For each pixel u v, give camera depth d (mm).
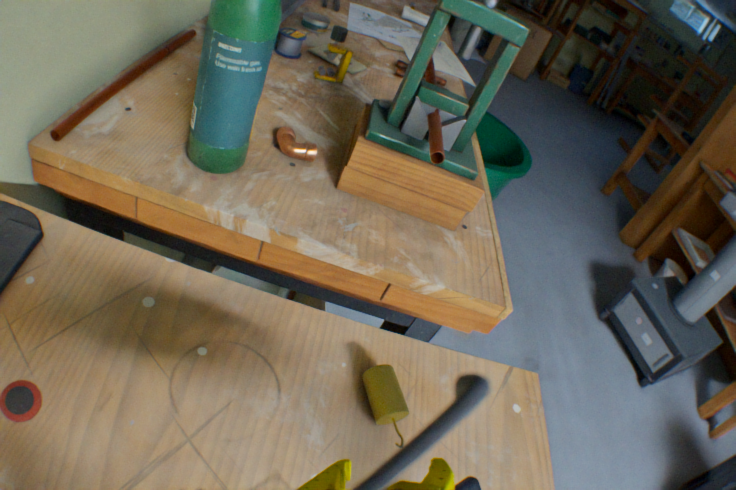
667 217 2532
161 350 313
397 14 1409
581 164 3626
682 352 1637
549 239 2466
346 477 216
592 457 1450
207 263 1513
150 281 352
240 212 477
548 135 3828
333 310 1565
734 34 4963
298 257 503
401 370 378
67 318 298
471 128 539
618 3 4628
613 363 1880
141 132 515
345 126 696
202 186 485
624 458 1488
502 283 550
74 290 317
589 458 1443
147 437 263
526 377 420
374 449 316
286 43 805
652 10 5078
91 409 260
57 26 407
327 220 518
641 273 2625
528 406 394
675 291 1986
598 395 1697
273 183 533
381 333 401
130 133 506
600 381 1763
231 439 285
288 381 334
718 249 2583
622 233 2857
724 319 1946
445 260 542
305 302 1185
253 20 387
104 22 502
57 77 449
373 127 529
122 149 481
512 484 328
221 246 503
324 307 1094
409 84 511
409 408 353
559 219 2697
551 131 3954
